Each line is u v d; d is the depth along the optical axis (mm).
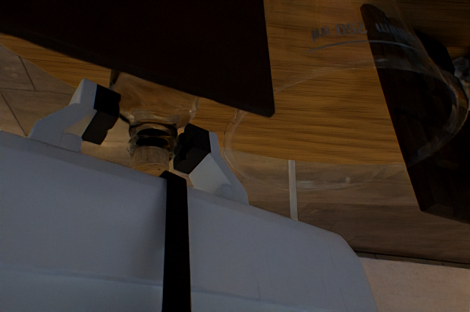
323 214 2561
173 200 123
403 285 3253
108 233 107
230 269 125
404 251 3386
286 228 157
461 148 191
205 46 92
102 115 148
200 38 92
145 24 85
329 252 165
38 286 92
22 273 92
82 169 114
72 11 77
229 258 128
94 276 99
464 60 255
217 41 95
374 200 2392
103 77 254
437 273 3460
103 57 76
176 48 87
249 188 2155
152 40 84
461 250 3389
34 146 110
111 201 113
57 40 72
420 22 230
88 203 108
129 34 82
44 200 102
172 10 92
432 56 227
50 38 72
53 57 238
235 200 160
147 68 80
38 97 1404
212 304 117
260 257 137
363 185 2196
